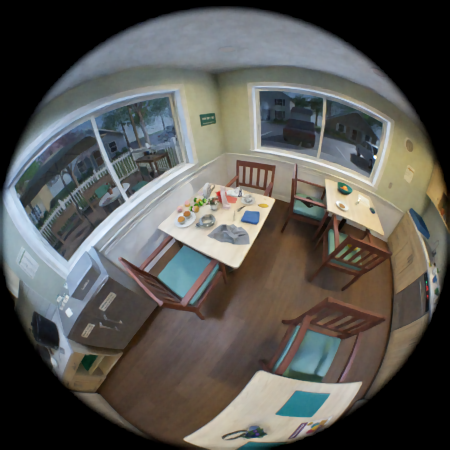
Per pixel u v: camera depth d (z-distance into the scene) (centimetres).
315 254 167.9
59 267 60.5
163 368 86.5
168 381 74.7
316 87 82.9
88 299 56.0
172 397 58.3
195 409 48.2
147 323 124.9
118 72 35.5
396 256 102.9
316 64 43.6
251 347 104.0
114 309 77.3
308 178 195.5
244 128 191.7
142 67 48.3
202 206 142.8
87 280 59.1
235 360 95.5
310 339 68.7
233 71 114.6
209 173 228.9
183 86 103.6
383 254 61.7
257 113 168.5
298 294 136.0
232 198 147.0
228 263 95.3
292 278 151.1
